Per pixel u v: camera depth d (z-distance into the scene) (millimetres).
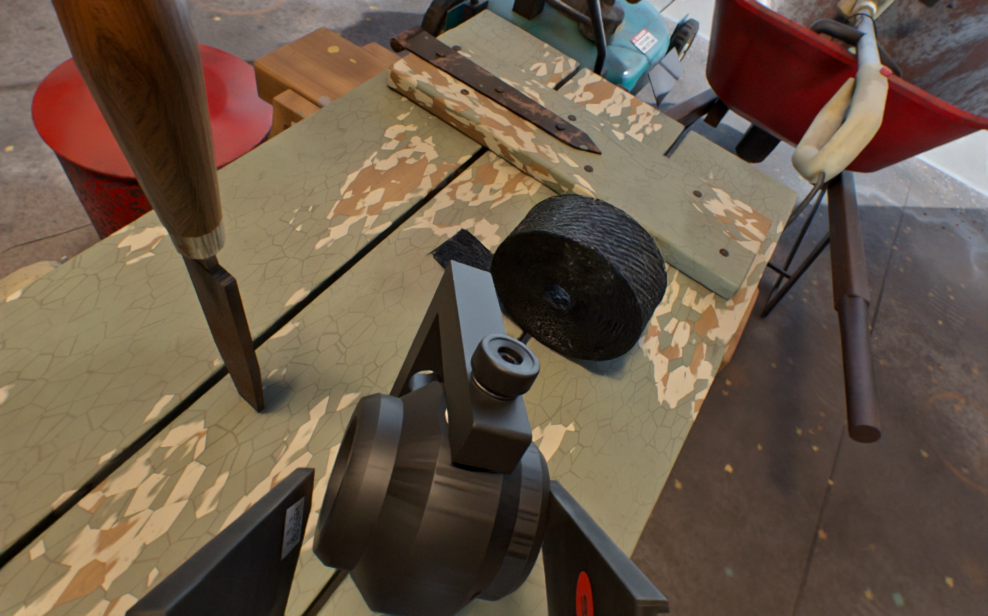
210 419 292
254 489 278
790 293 1431
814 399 1260
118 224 818
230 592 87
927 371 1384
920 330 1460
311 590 260
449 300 158
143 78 126
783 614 984
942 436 1281
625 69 1510
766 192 499
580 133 453
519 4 1499
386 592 121
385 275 364
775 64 981
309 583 261
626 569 89
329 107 439
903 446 1242
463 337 138
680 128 525
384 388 321
